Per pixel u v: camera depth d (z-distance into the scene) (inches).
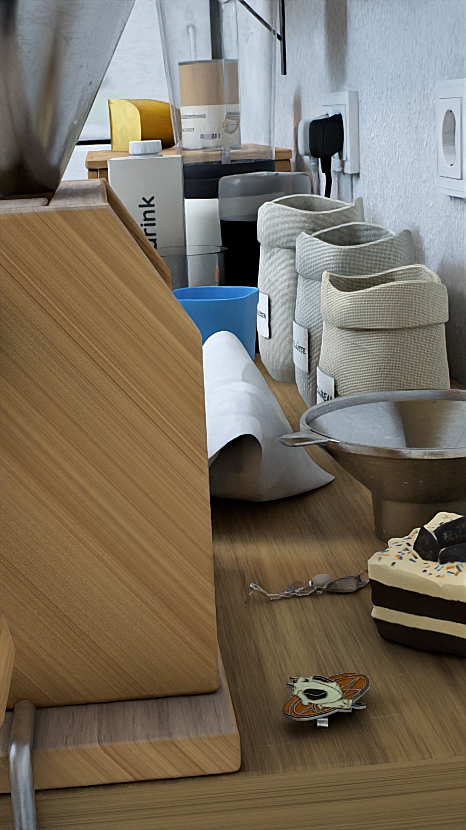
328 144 49.15
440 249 37.52
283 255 39.44
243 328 33.40
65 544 16.91
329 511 27.53
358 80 47.45
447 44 35.19
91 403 16.48
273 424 27.61
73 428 16.54
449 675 19.35
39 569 16.96
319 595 22.80
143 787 16.60
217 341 30.13
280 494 28.08
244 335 33.52
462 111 32.93
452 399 27.43
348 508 27.68
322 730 17.82
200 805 16.72
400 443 27.06
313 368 35.39
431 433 27.13
